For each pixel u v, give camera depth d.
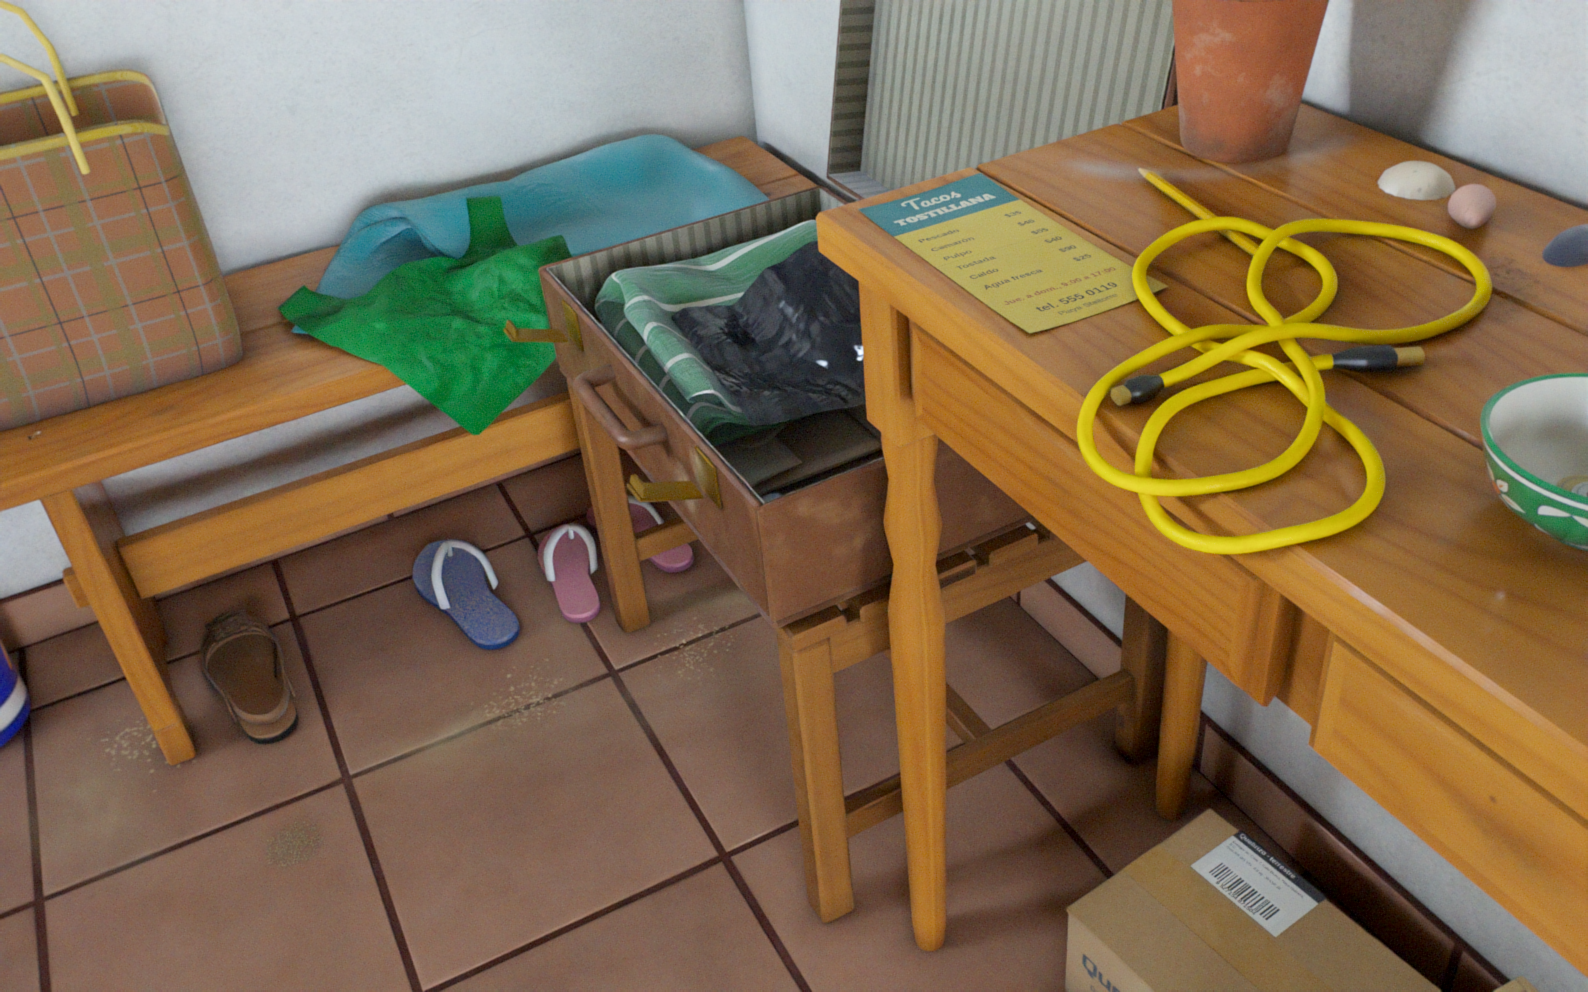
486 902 1.483
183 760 1.682
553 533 1.933
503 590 1.914
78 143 1.369
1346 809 1.360
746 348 1.422
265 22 1.662
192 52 1.639
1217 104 0.962
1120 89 1.246
